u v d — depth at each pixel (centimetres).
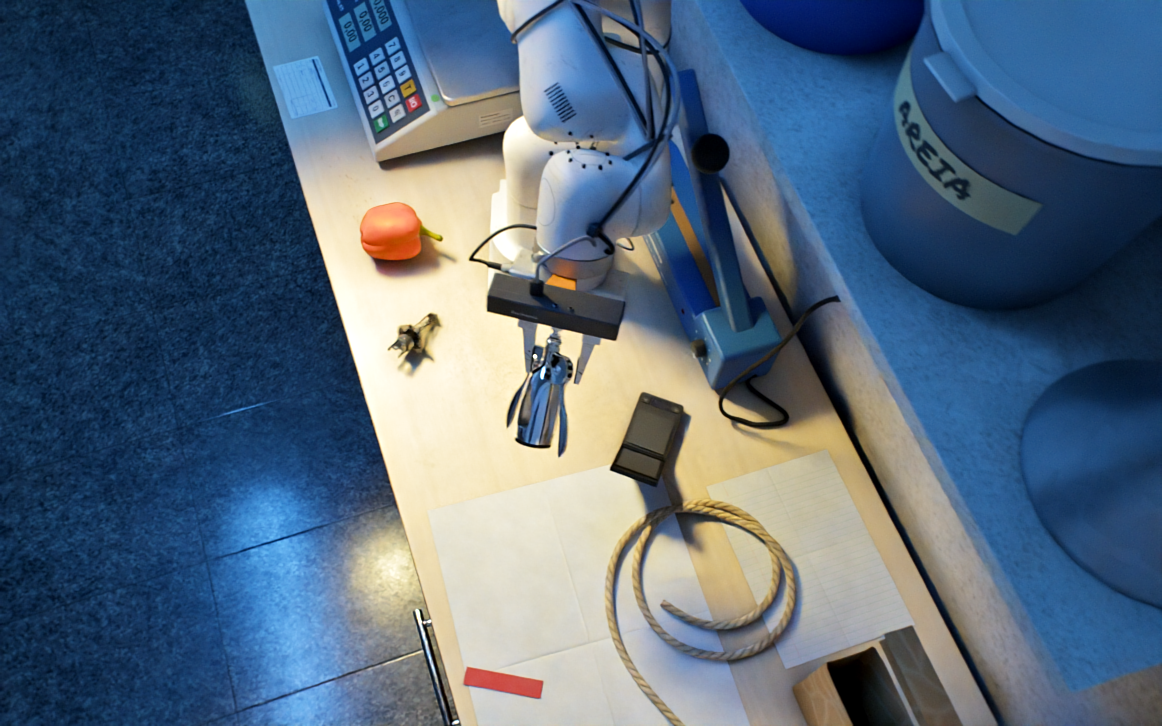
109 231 240.3
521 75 92.6
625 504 126.7
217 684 198.0
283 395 224.2
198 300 233.4
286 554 209.2
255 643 201.5
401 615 204.7
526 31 91.3
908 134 64.4
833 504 127.8
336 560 209.0
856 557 125.0
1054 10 57.9
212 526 211.1
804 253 133.7
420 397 132.0
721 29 81.8
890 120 67.8
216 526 211.2
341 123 150.2
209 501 213.4
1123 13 57.9
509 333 136.5
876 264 73.0
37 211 241.8
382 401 131.5
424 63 143.7
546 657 118.4
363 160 147.6
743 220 149.7
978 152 59.3
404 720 196.3
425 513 125.3
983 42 56.8
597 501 126.7
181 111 255.8
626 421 131.6
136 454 217.2
